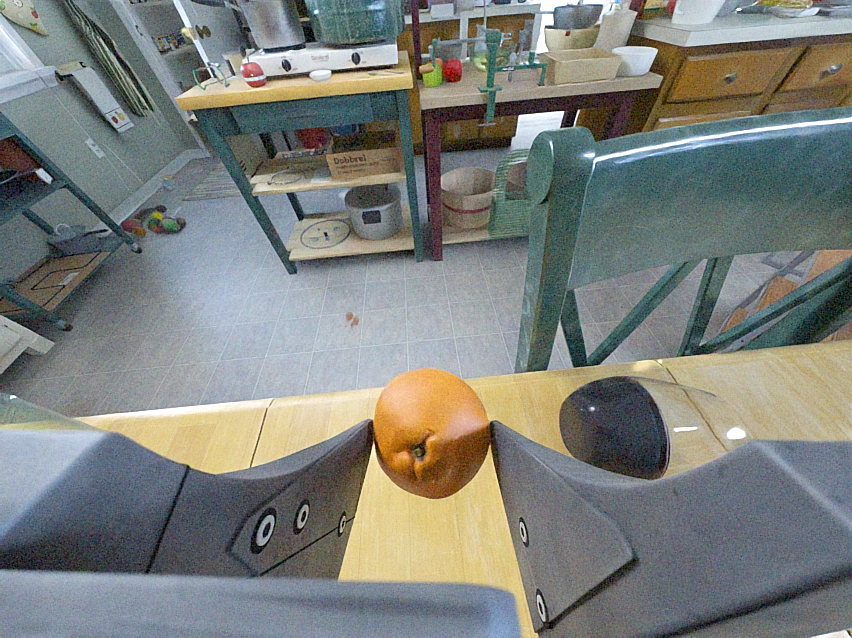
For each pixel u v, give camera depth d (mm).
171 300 1607
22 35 1738
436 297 1499
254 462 303
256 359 1316
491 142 2668
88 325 1521
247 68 956
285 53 1027
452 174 1673
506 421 315
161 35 2662
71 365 1357
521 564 95
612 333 415
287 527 61
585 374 349
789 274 1455
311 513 73
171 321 1503
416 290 1541
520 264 1624
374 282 1601
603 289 1465
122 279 1757
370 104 1064
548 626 74
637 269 313
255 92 991
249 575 51
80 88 1973
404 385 125
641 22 1106
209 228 2077
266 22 975
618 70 1034
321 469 78
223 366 1302
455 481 115
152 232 2091
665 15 1179
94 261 1655
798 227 303
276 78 1090
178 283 1699
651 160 235
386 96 1058
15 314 1410
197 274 1743
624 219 266
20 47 1718
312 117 1074
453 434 111
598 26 1247
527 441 97
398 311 1452
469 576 236
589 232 263
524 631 214
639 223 273
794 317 406
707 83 1052
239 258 1821
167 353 1369
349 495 103
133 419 346
